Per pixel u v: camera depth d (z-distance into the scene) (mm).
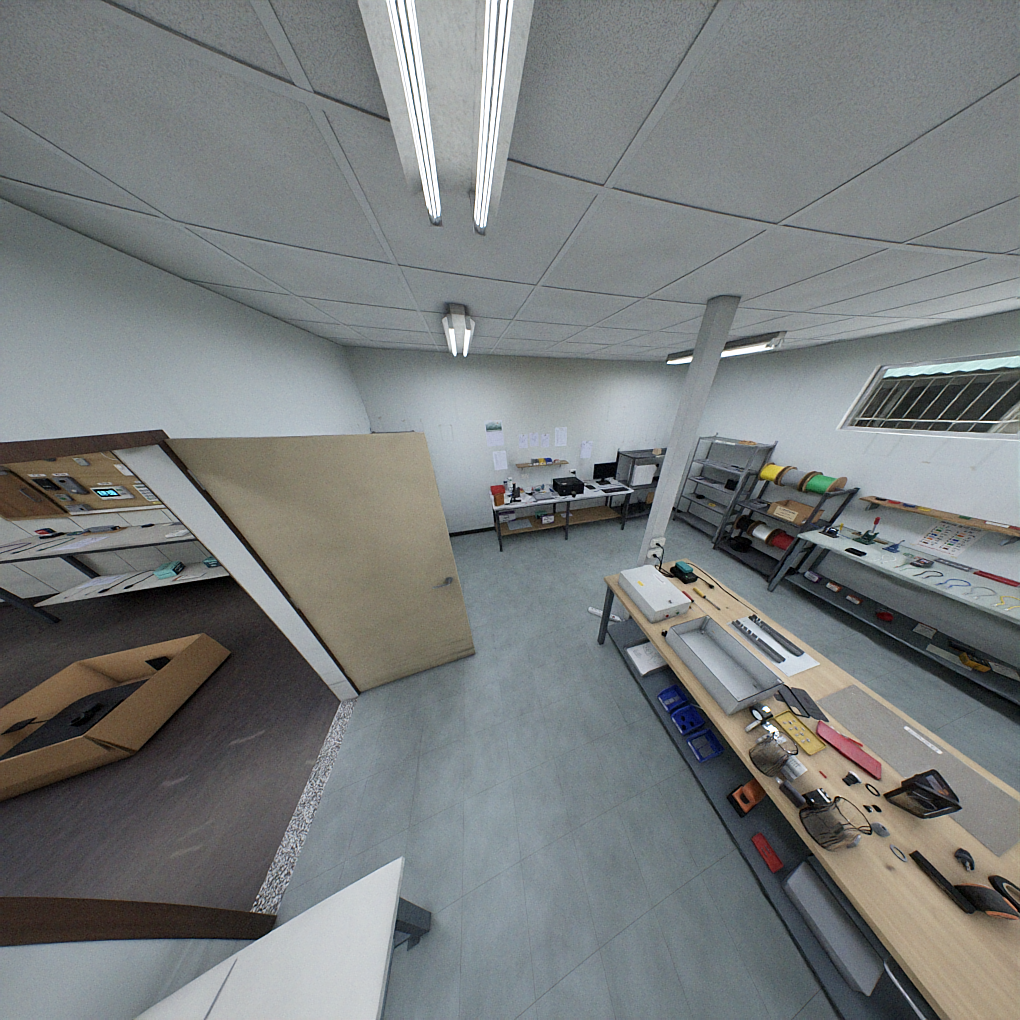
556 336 2061
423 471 1349
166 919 889
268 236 827
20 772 1567
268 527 1237
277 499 1193
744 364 3446
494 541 3966
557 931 1162
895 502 2363
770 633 1525
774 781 970
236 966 750
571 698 1938
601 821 1413
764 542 3520
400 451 1265
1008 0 397
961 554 2193
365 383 2823
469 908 1207
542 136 491
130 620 2702
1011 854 883
